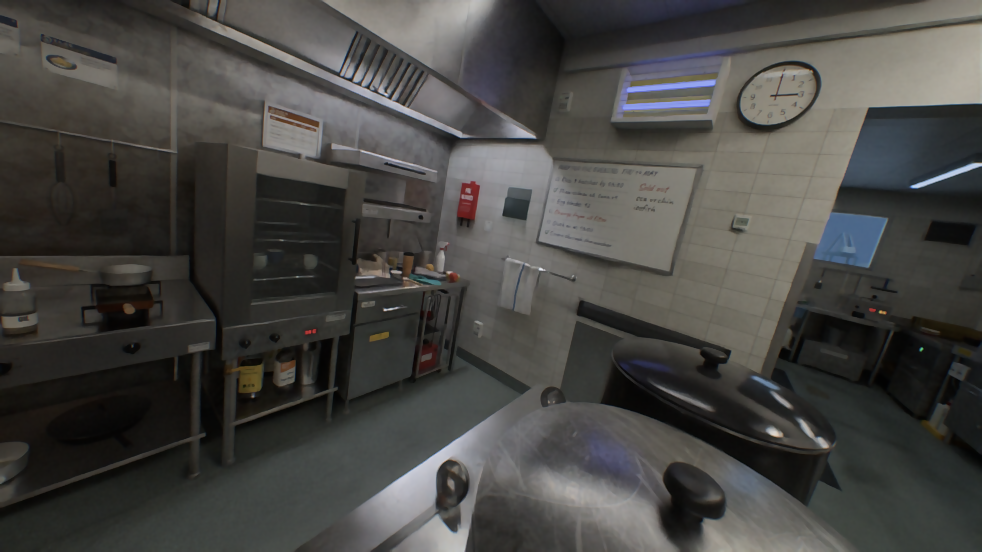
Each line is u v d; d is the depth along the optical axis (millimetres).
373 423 1859
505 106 1816
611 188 1974
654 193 1825
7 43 1124
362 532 488
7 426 1205
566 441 313
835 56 1373
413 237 2766
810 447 408
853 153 3189
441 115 2477
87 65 1264
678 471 249
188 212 1602
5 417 1240
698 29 1677
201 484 1335
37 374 939
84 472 1091
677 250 1755
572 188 2134
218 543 1140
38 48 1174
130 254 1482
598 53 2006
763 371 1549
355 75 1903
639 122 1758
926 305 4127
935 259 4073
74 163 1298
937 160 2984
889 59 1281
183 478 1346
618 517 233
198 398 1294
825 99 1395
